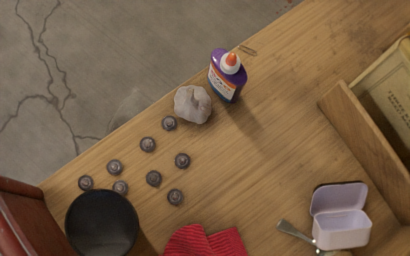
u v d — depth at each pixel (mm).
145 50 1412
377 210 710
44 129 1363
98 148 741
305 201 717
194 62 1401
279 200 718
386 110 647
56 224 704
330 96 687
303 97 754
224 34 1420
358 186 692
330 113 722
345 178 723
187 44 1414
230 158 734
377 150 642
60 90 1389
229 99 733
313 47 774
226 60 636
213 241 701
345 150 733
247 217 713
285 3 1442
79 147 1350
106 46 1417
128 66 1402
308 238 700
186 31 1424
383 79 608
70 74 1399
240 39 1416
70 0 1455
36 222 602
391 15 787
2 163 1342
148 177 726
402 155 674
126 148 740
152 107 754
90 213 576
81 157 738
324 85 758
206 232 709
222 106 753
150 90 1384
